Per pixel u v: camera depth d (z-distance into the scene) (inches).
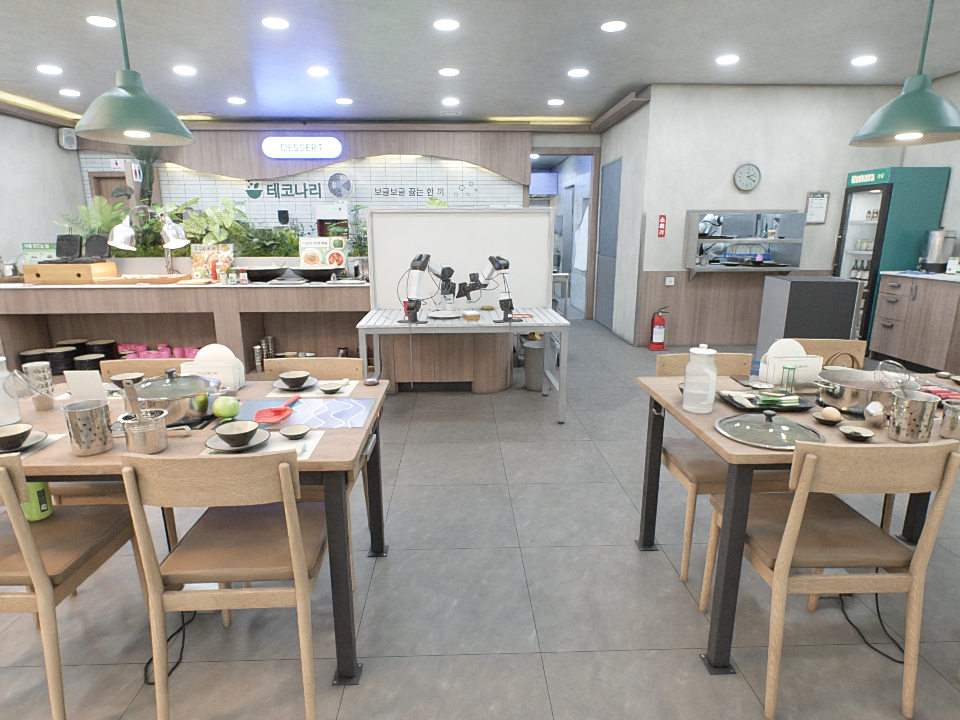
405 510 104.21
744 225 341.93
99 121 57.23
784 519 66.14
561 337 144.52
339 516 59.68
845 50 182.58
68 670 66.47
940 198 212.97
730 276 243.26
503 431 144.96
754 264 238.83
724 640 65.18
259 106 262.57
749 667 66.65
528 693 62.99
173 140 68.12
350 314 192.09
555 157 395.00
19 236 254.85
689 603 78.08
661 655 68.56
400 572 85.33
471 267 166.45
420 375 177.04
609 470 121.30
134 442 56.98
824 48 180.51
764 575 60.65
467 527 98.20
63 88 228.51
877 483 53.56
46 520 66.49
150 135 67.60
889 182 210.90
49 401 72.30
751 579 83.40
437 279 166.83
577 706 61.26
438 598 79.28
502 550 91.12
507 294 143.62
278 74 208.87
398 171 302.57
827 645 70.13
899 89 227.07
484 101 253.59
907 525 93.21
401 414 158.56
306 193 303.71
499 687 63.83
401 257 164.77
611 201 284.89
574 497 109.10
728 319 247.88
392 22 156.93
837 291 189.16
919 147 225.21
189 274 185.23
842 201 237.11
